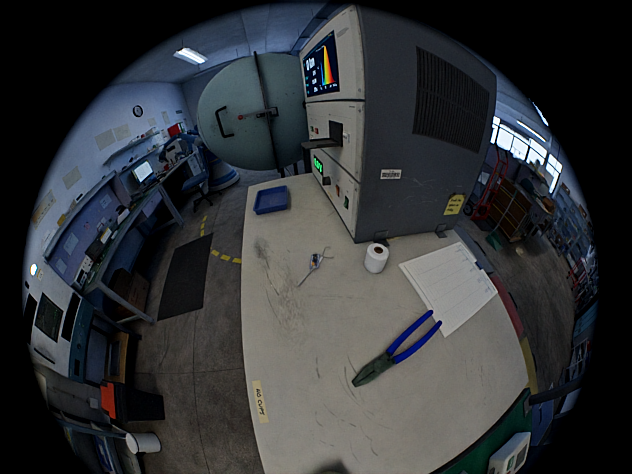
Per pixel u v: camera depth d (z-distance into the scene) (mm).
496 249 1346
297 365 312
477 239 1446
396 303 359
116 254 1280
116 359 857
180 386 946
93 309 635
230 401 904
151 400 747
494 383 217
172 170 1683
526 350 358
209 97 446
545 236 1506
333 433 240
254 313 377
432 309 337
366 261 393
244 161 878
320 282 404
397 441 214
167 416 806
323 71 194
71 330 357
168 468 538
